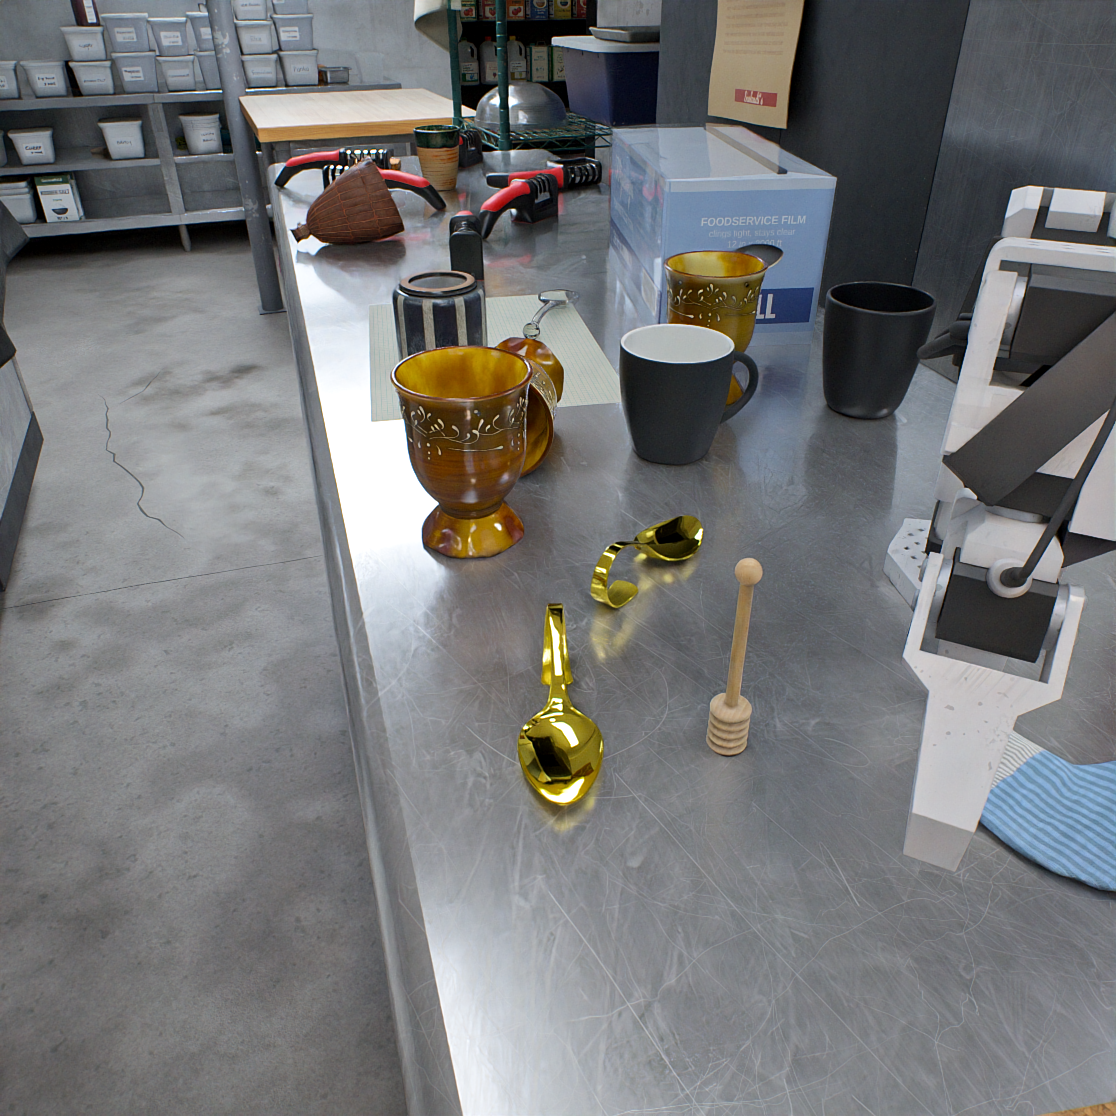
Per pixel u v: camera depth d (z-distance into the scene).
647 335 0.720
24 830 1.529
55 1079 1.182
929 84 0.938
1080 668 0.503
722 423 0.778
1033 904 0.375
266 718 1.759
